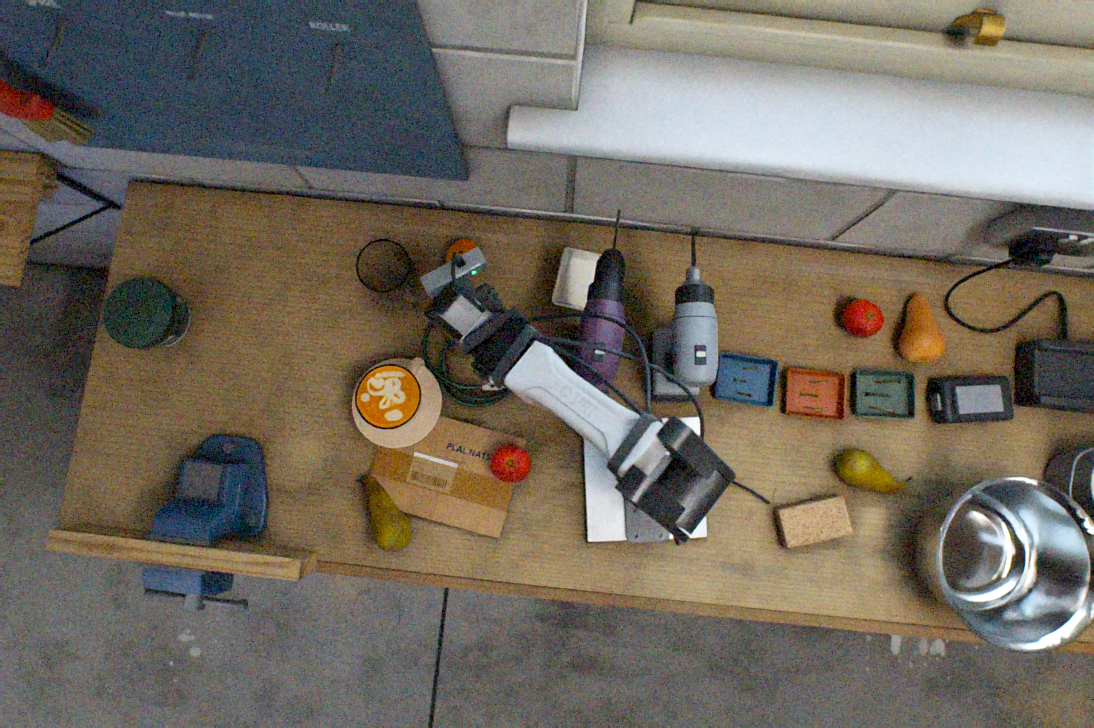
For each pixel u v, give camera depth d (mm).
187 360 1079
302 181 1069
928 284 1096
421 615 1861
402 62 653
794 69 752
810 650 1846
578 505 1045
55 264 2042
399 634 1853
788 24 696
